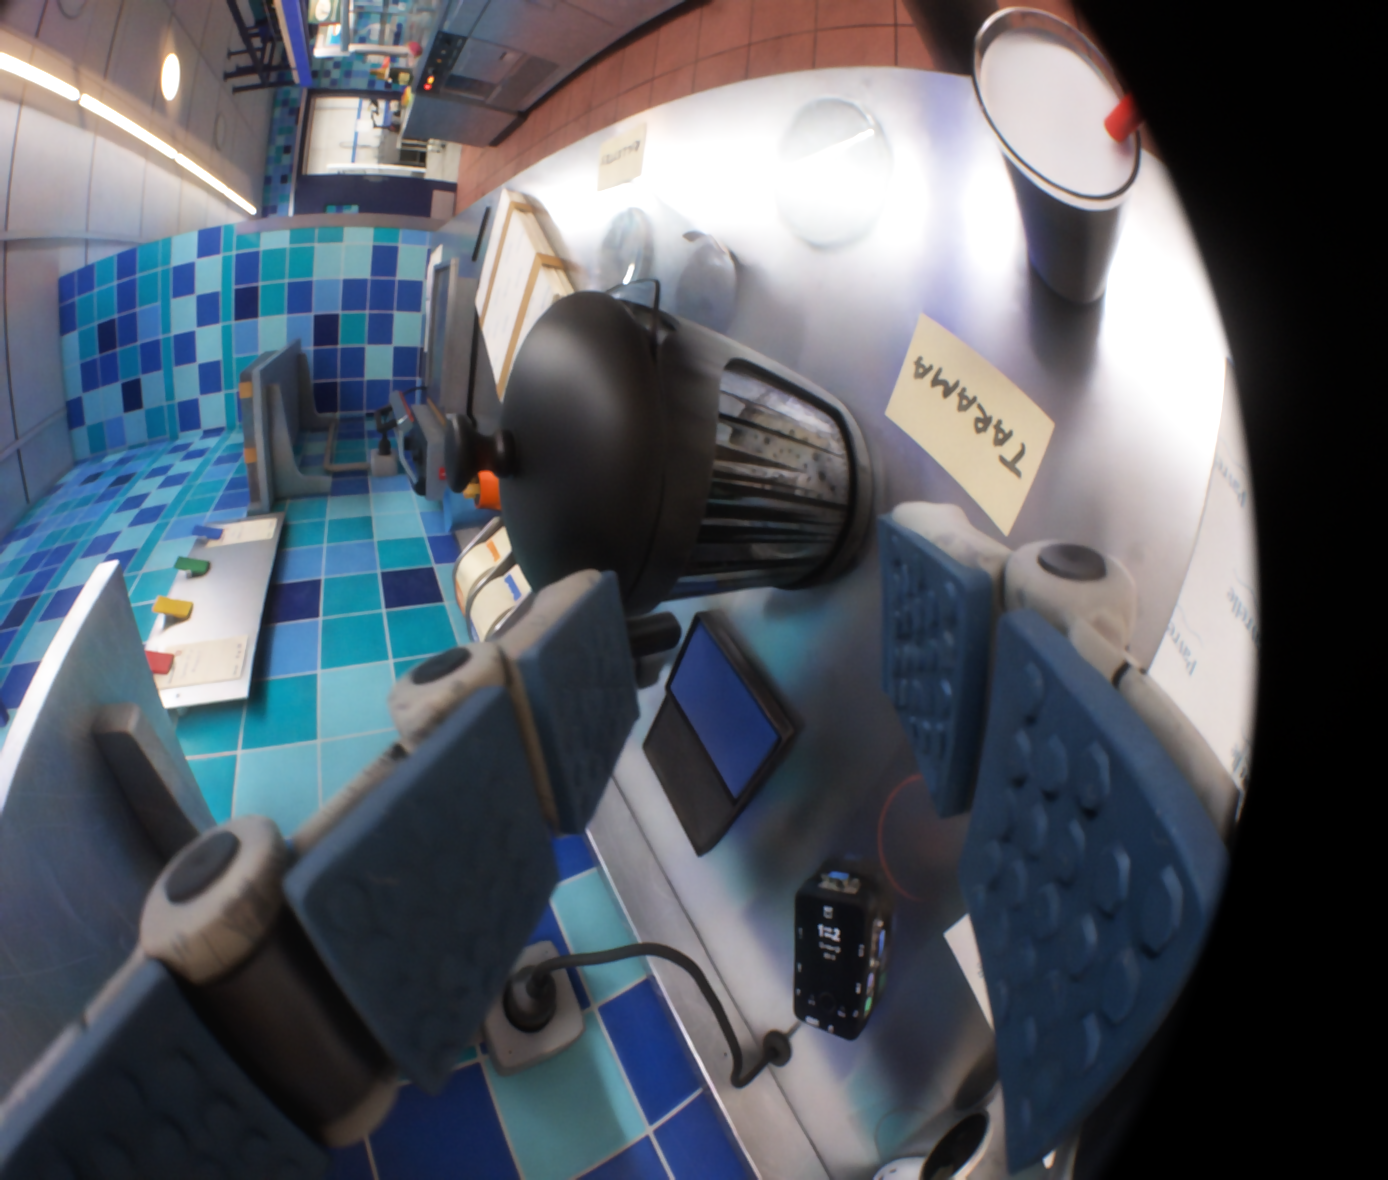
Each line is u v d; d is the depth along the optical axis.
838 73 0.119
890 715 0.182
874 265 0.152
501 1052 0.238
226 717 0.441
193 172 1.475
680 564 0.136
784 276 0.212
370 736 0.479
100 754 0.143
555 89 1.880
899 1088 0.129
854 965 0.170
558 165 0.449
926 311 0.131
